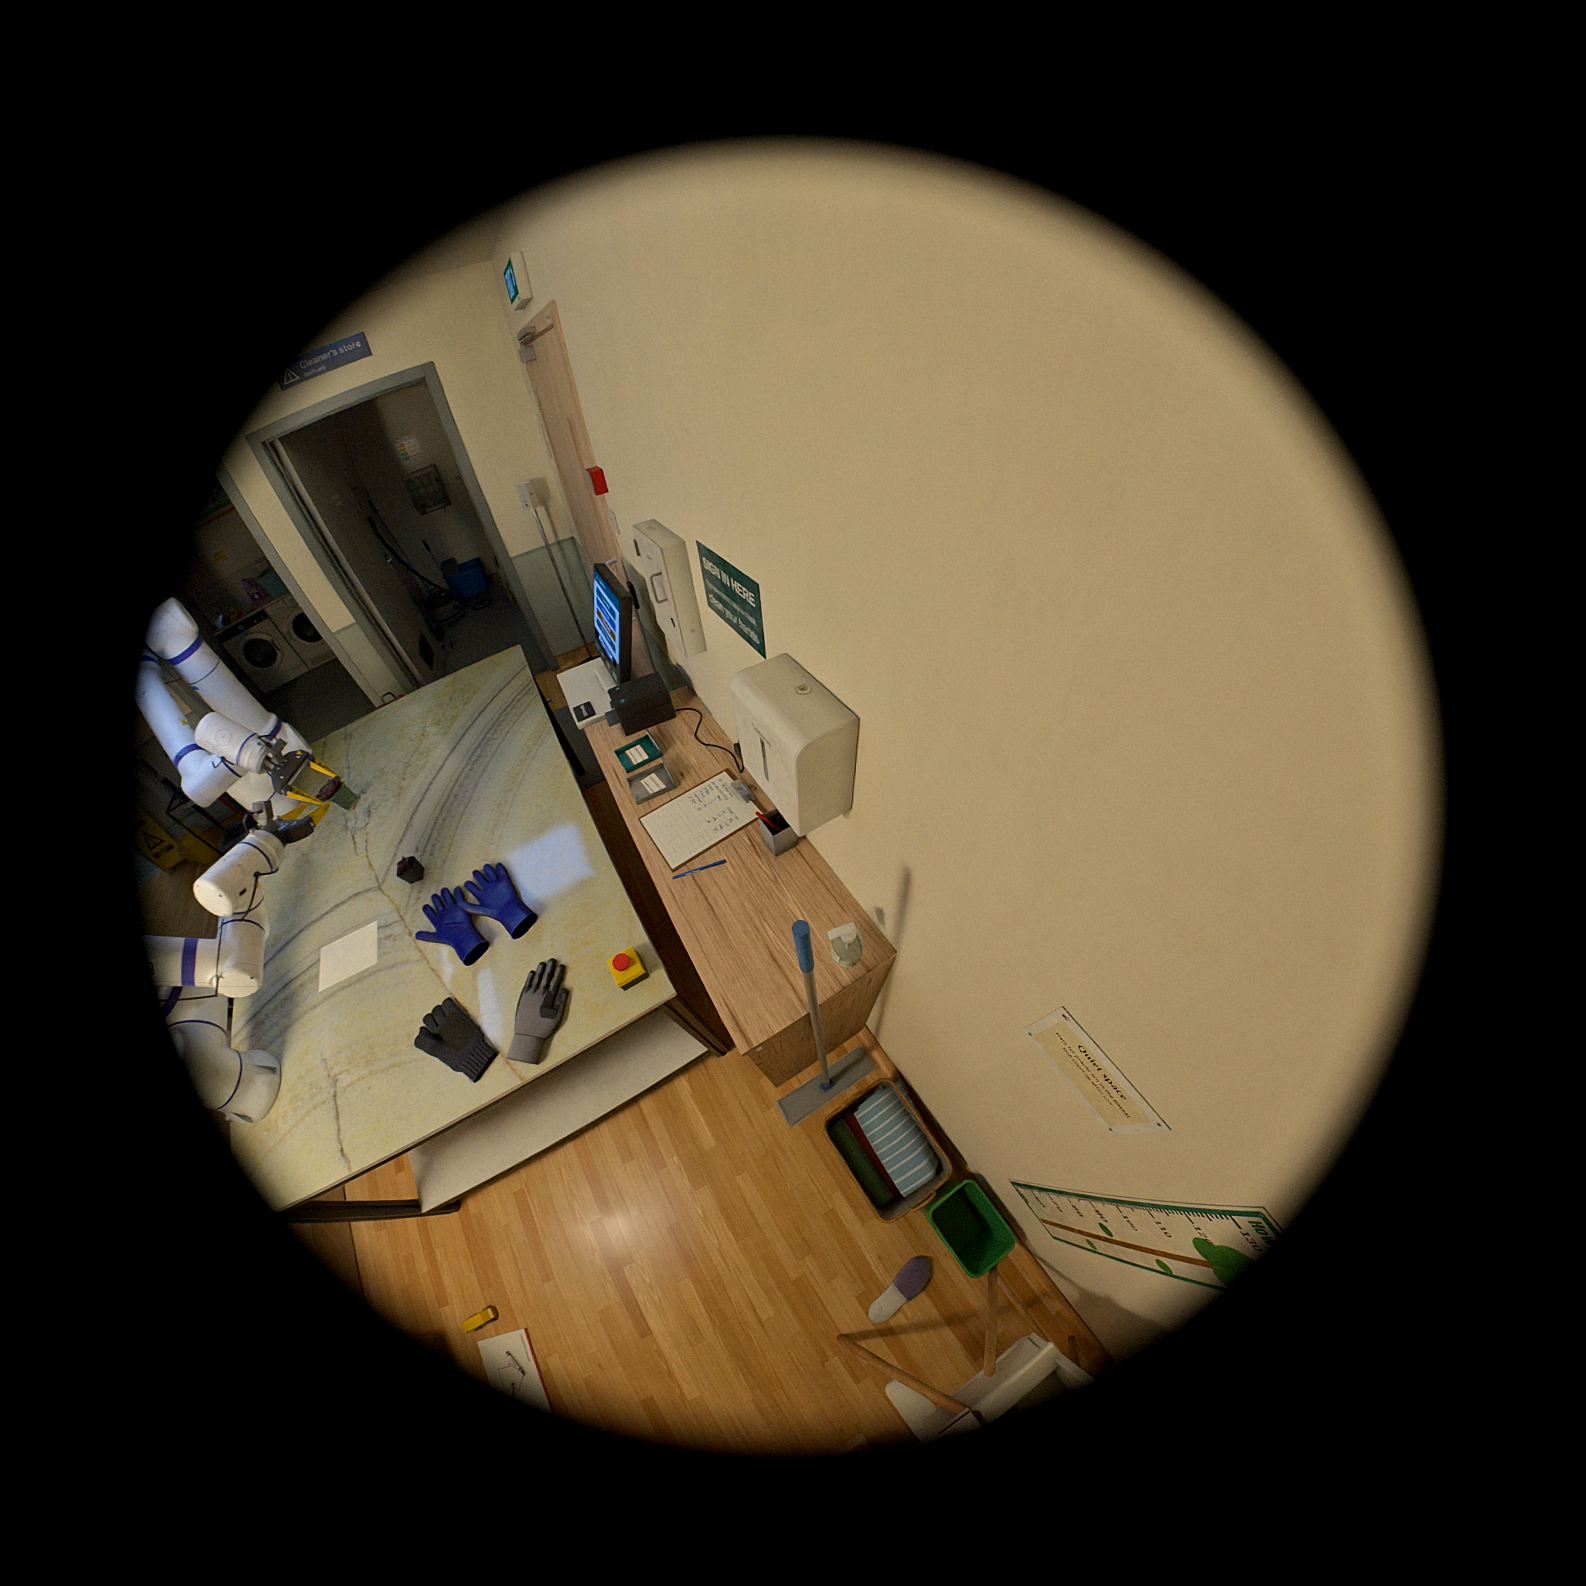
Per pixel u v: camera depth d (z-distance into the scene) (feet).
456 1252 4.028
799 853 4.004
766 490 2.120
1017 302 0.795
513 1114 4.514
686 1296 3.901
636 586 5.792
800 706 2.446
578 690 5.697
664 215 1.569
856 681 2.241
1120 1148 1.837
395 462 11.380
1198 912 1.122
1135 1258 2.007
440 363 6.026
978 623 1.422
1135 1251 1.984
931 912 2.626
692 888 3.835
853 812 2.982
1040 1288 3.695
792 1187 4.619
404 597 10.369
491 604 14.479
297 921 3.743
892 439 1.337
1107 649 1.077
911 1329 3.595
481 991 3.340
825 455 1.643
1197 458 0.691
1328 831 0.745
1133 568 0.923
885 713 2.146
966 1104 3.528
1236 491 0.661
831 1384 3.290
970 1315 3.621
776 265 1.283
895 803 2.445
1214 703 0.889
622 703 4.804
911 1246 4.142
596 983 3.381
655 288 1.985
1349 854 0.714
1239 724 0.855
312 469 6.616
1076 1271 2.894
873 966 3.337
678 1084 5.397
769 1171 4.739
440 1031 3.078
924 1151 4.339
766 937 3.529
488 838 4.326
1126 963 1.444
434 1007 3.201
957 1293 3.783
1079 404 0.829
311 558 6.766
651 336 2.299
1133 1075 1.598
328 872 4.123
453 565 13.718
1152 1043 1.449
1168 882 1.183
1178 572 0.838
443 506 12.823
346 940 3.618
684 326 1.964
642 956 3.513
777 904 3.705
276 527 6.057
